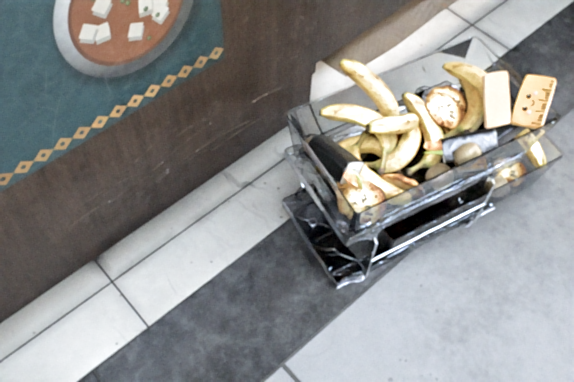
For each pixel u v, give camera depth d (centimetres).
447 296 126.9
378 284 128.2
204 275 128.7
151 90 108.2
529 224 136.8
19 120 92.1
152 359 118.6
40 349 119.4
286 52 130.0
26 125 93.7
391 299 126.3
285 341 121.0
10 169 97.3
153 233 134.1
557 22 174.1
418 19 173.5
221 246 132.6
